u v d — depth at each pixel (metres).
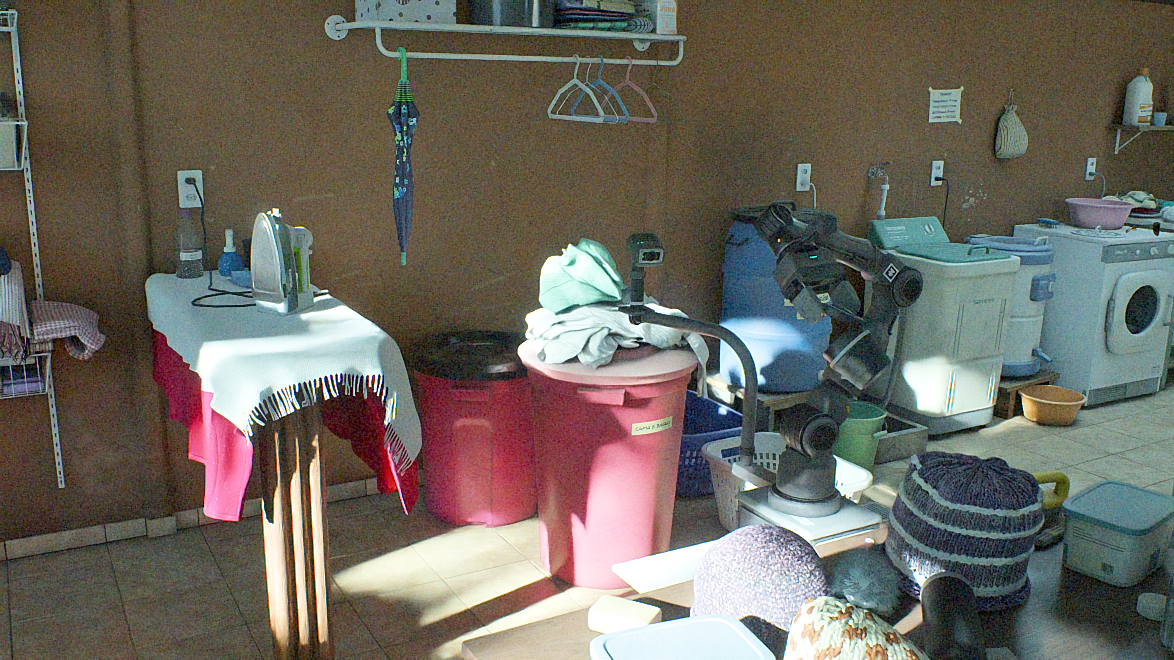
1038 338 4.923
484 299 3.887
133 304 3.236
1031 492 1.457
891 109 4.722
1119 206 5.100
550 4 3.458
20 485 3.204
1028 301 4.812
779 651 1.278
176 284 3.066
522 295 3.966
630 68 3.596
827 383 1.806
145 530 3.426
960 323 4.414
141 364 3.285
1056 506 1.781
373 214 3.597
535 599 3.084
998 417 4.888
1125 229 5.226
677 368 2.989
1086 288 4.940
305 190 3.459
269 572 2.486
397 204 3.288
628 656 1.156
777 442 3.767
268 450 2.374
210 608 2.978
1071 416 4.768
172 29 3.141
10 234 3.039
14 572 3.152
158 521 3.412
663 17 3.713
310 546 2.484
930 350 4.446
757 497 1.877
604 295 3.032
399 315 3.729
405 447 2.551
